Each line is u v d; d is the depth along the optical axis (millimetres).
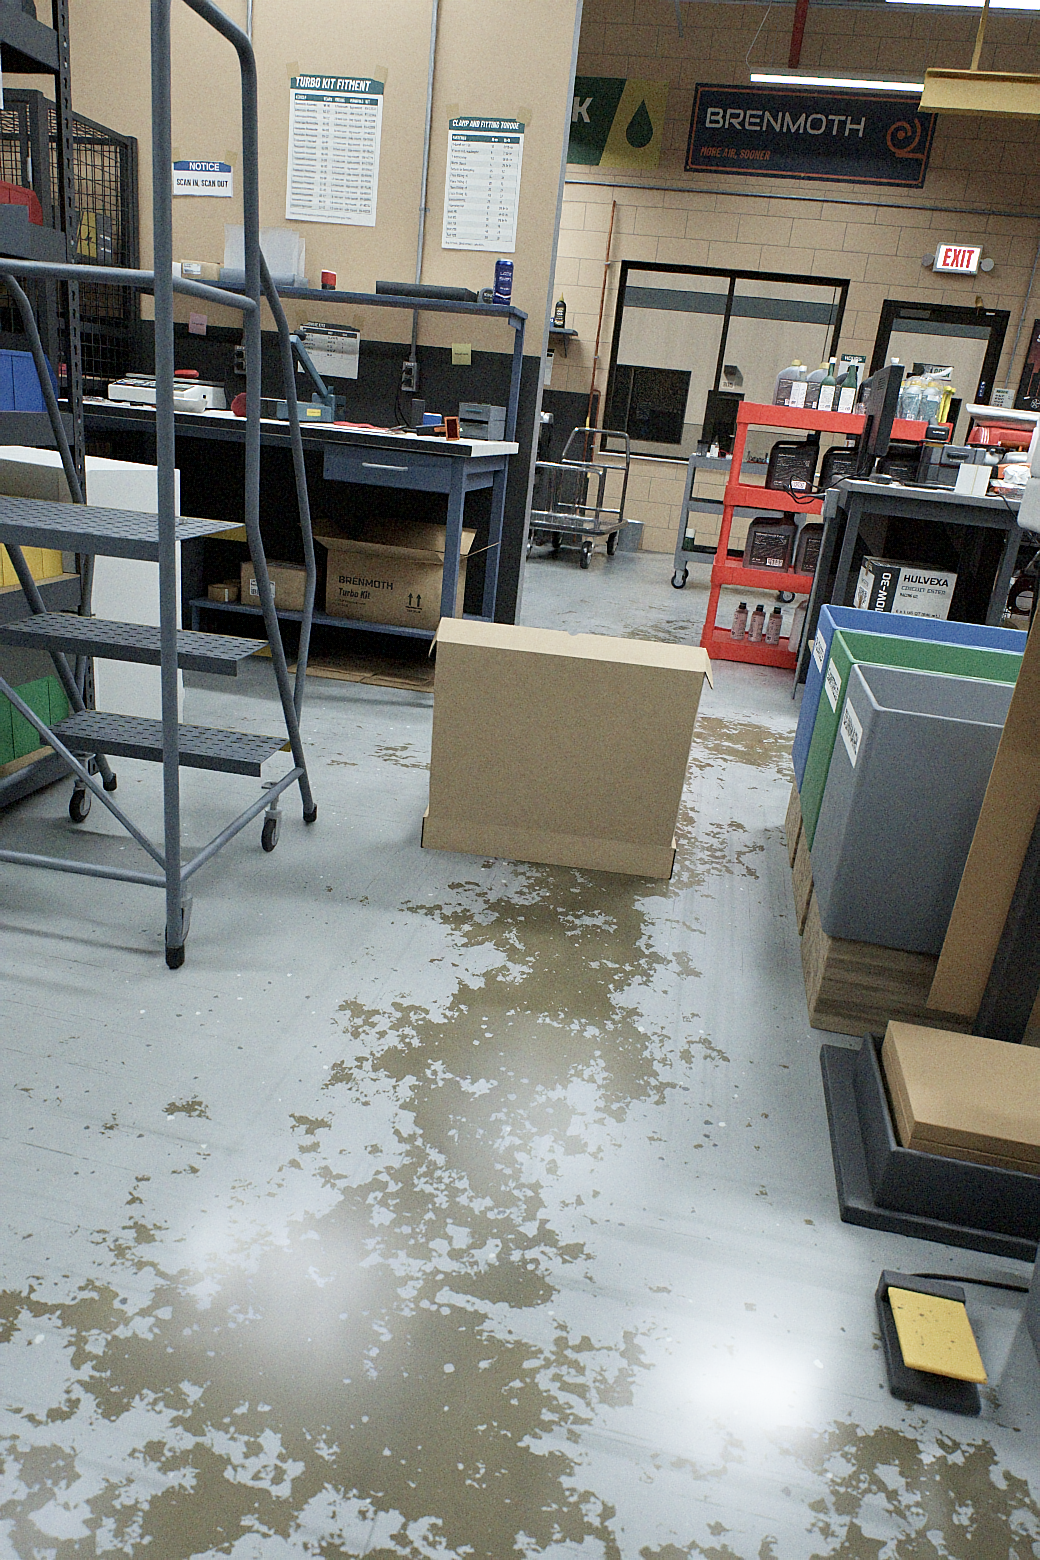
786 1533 997
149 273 1452
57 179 3946
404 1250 1288
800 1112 1636
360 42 3616
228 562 4362
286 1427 1050
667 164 7833
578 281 8231
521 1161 1464
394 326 3911
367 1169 1418
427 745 3200
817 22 7343
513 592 4155
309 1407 1074
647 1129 1559
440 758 2354
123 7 3733
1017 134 7319
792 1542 989
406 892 2230
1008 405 7876
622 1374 1150
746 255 7927
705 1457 1065
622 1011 1866
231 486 4250
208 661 1967
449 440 3318
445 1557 945
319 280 3911
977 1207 1372
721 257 7967
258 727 3200
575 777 2343
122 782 2660
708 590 6952
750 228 7861
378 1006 1802
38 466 2664
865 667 1964
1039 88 4454
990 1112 1415
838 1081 1675
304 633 2286
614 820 2387
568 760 2324
